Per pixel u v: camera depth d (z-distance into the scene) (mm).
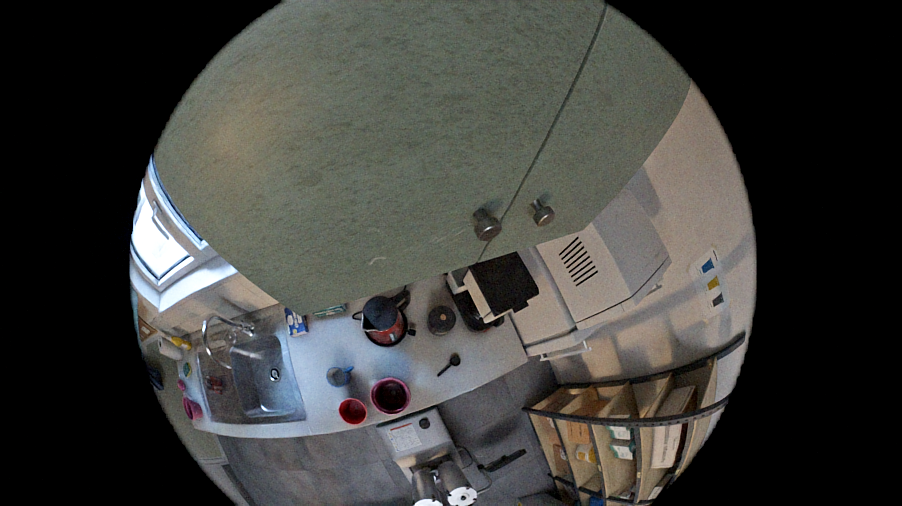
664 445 354
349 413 704
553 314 727
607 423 706
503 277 706
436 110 119
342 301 328
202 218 90
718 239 350
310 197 141
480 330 915
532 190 249
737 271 229
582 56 85
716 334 364
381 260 267
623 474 613
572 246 596
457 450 1306
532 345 908
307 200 142
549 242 688
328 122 98
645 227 577
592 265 540
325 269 233
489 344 933
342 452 1241
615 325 1089
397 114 113
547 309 754
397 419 1234
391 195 178
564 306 692
